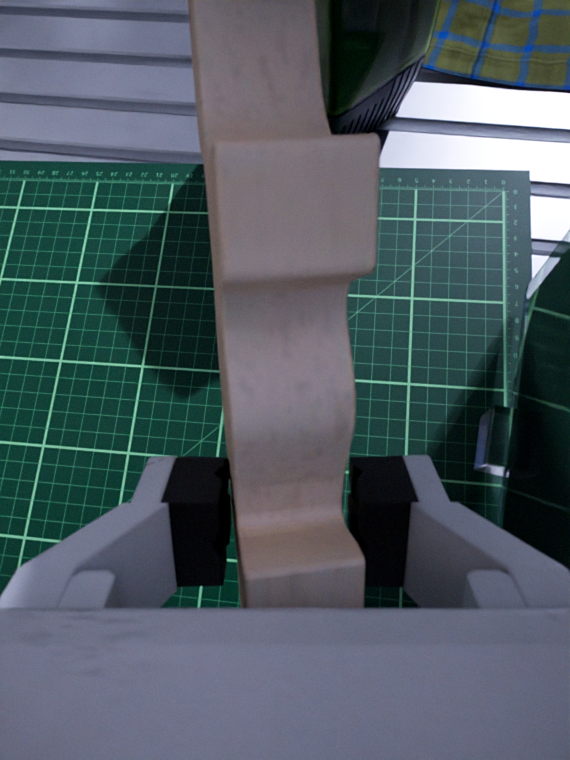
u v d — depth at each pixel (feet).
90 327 1.123
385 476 0.329
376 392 1.027
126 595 0.291
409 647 0.184
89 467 1.046
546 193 1.139
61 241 1.183
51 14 1.399
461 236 1.091
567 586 0.242
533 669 0.176
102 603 0.237
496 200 1.103
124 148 1.243
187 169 1.198
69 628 0.195
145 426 1.056
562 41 1.170
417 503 0.304
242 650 0.183
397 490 0.316
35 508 1.036
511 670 0.175
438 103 1.185
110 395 1.080
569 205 1.093
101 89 1.290
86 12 1.375
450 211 1.108
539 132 1.155
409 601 0.928
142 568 0.299
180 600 0.966
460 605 0.286
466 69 1.190
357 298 1.079
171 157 1.242
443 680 0.173
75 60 1.360
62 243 1.182
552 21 1.181
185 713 0.164
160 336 1.102
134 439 1.051
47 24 1.360
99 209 1.195
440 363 1.029
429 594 0.307
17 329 1.139
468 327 1.041
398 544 0.317
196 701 0.168
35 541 1.020
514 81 1.172
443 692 0.169
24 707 0.167
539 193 1.143
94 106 1.316
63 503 1.033
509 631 0.190
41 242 1.188
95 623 0.197
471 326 1.041
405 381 1.027
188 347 1.089
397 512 0.309
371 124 1.140
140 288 1.134
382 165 1.160
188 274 1.131
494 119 1.161
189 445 1.037
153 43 1.310
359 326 1.064
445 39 1.214
